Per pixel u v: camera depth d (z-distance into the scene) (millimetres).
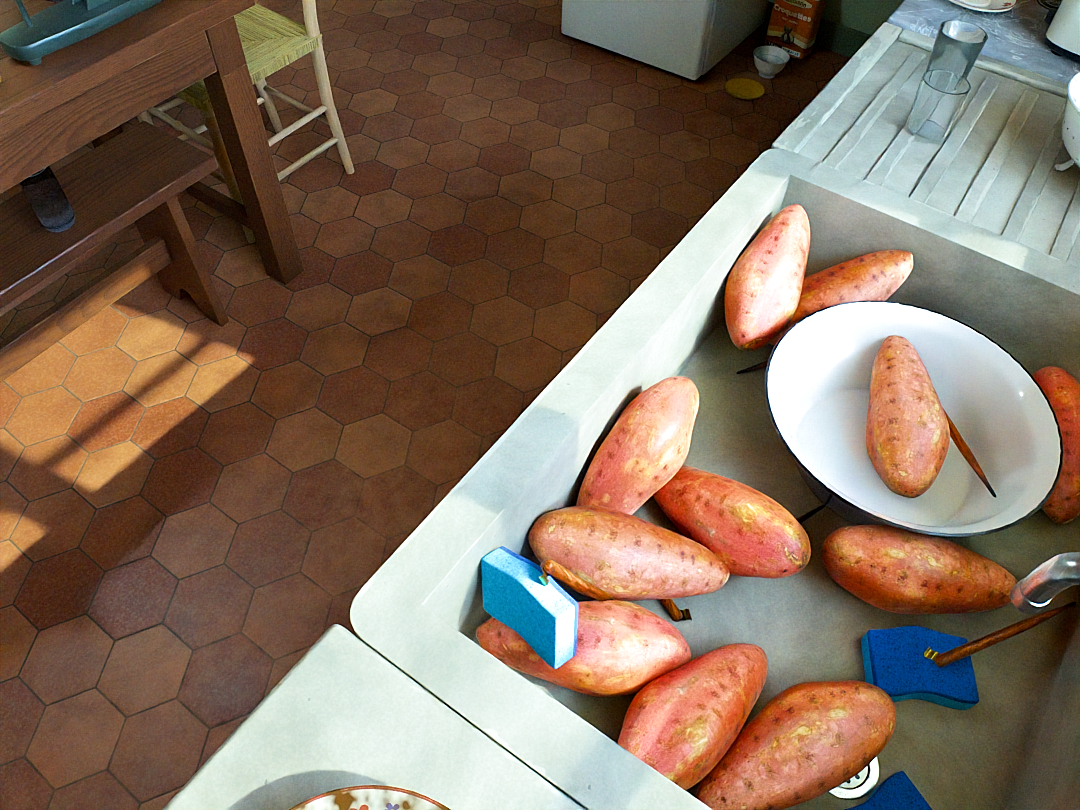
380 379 1910
